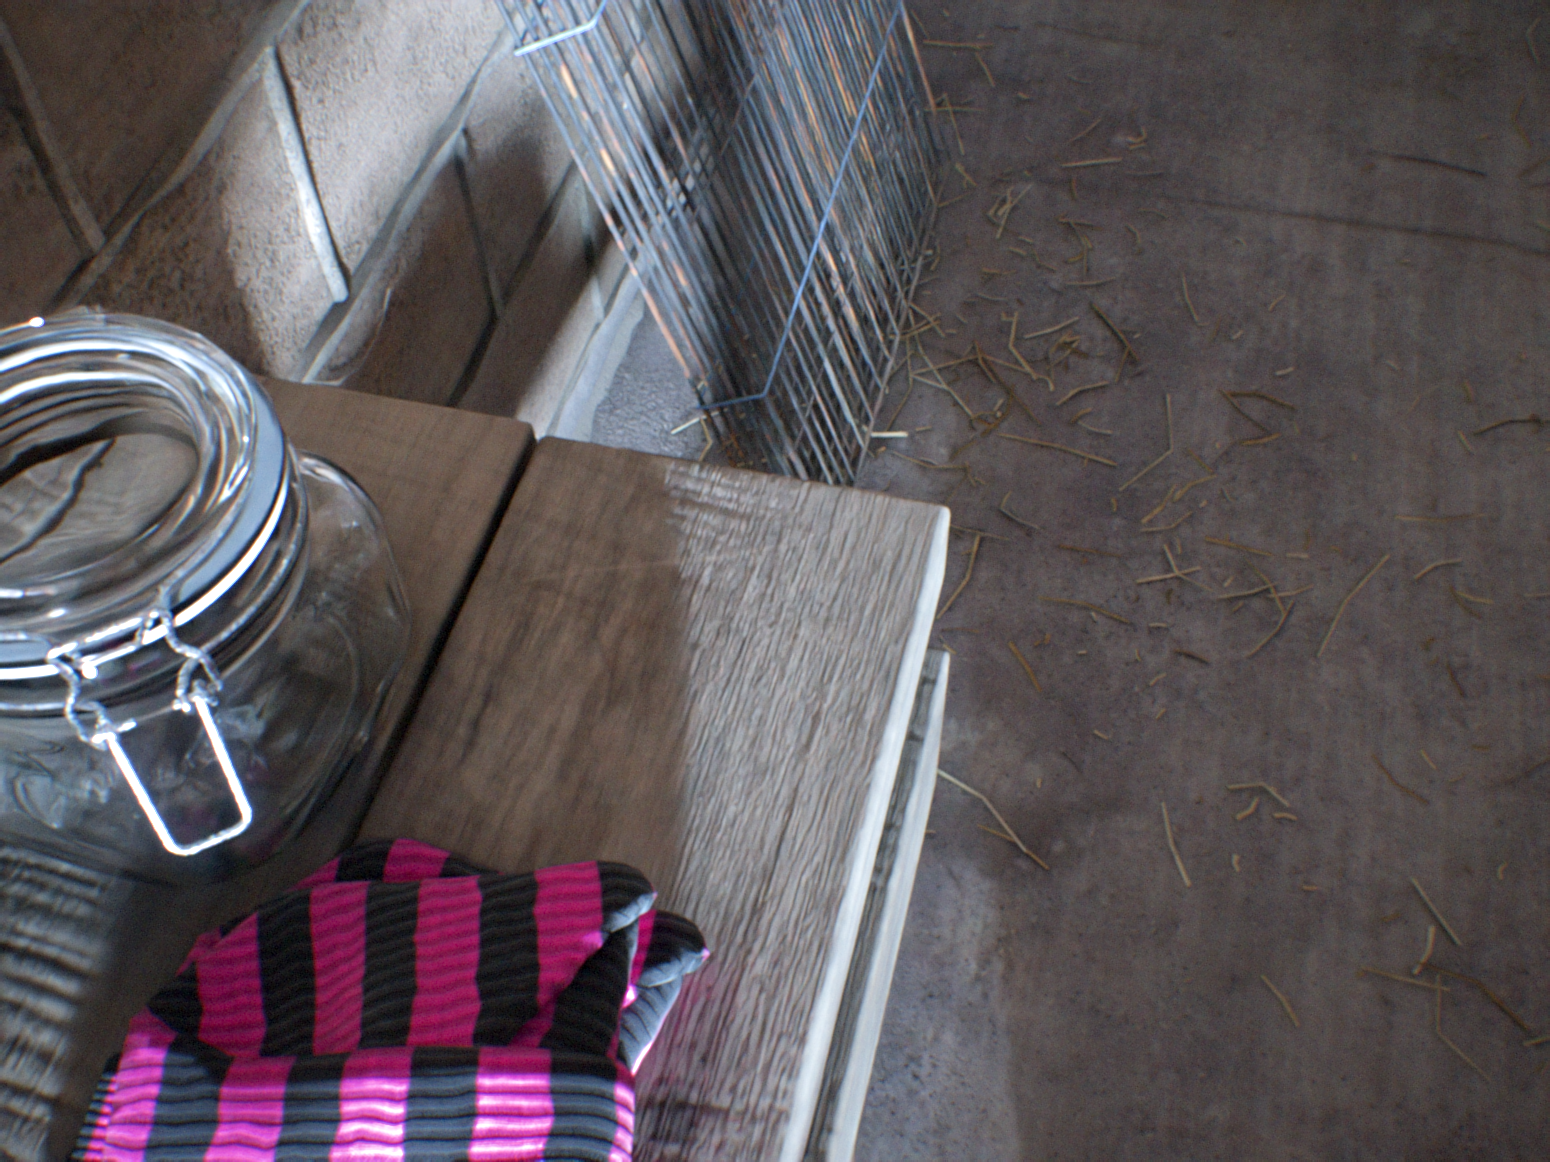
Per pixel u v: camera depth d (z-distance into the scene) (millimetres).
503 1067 327
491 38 1247
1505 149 1852
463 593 464
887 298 1717
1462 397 1621
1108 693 1422
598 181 1563
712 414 1644
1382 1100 1195
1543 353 1653
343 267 1079
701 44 1349
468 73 1217
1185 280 1740
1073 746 1391
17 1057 378
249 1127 330
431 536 470
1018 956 1276
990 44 2010
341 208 1061
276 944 370
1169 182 1840
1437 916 1277
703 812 411
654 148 1292
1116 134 1897
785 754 420
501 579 459
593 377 1665
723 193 1860
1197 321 1702
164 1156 328
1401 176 1831
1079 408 1632
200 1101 334
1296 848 1323
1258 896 1299
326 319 1072
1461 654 1433
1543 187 1810
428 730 429
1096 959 1271
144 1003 385
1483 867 1306
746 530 467
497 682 438
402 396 1213
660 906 395
